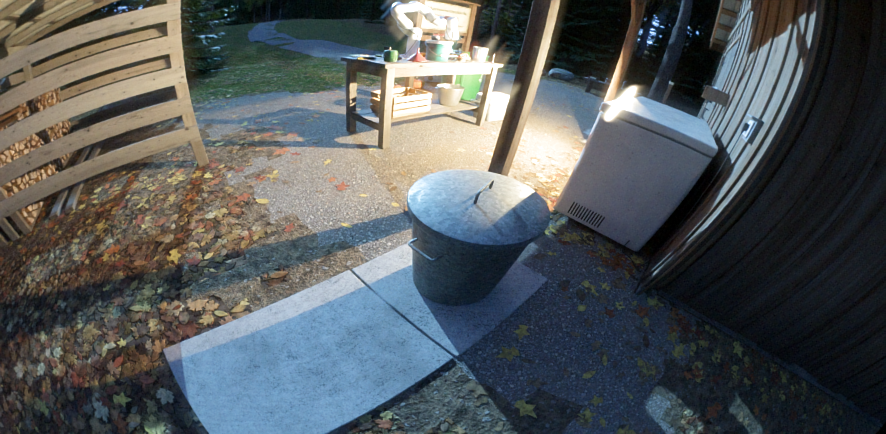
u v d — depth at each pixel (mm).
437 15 3397
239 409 532
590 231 1577
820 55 291
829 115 364
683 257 935
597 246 1460
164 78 1201
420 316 1006
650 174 1182
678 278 1047
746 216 747
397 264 1230
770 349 652
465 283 905
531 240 758
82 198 1182
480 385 766
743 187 680
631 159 1224
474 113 3180
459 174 995
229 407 526
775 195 632
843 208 387
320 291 1047
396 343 890
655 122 1066
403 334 927
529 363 851
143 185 1453
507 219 792
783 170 584
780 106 509
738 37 1679
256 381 649
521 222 792
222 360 680
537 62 1177
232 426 464
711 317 938
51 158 785
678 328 950
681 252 938
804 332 502
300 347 811
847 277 353
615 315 1044
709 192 1011
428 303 1065
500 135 1503
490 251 763
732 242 815
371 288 1103
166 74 1196
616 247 1460
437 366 821
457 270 849
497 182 964
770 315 671
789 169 562
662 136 1073
